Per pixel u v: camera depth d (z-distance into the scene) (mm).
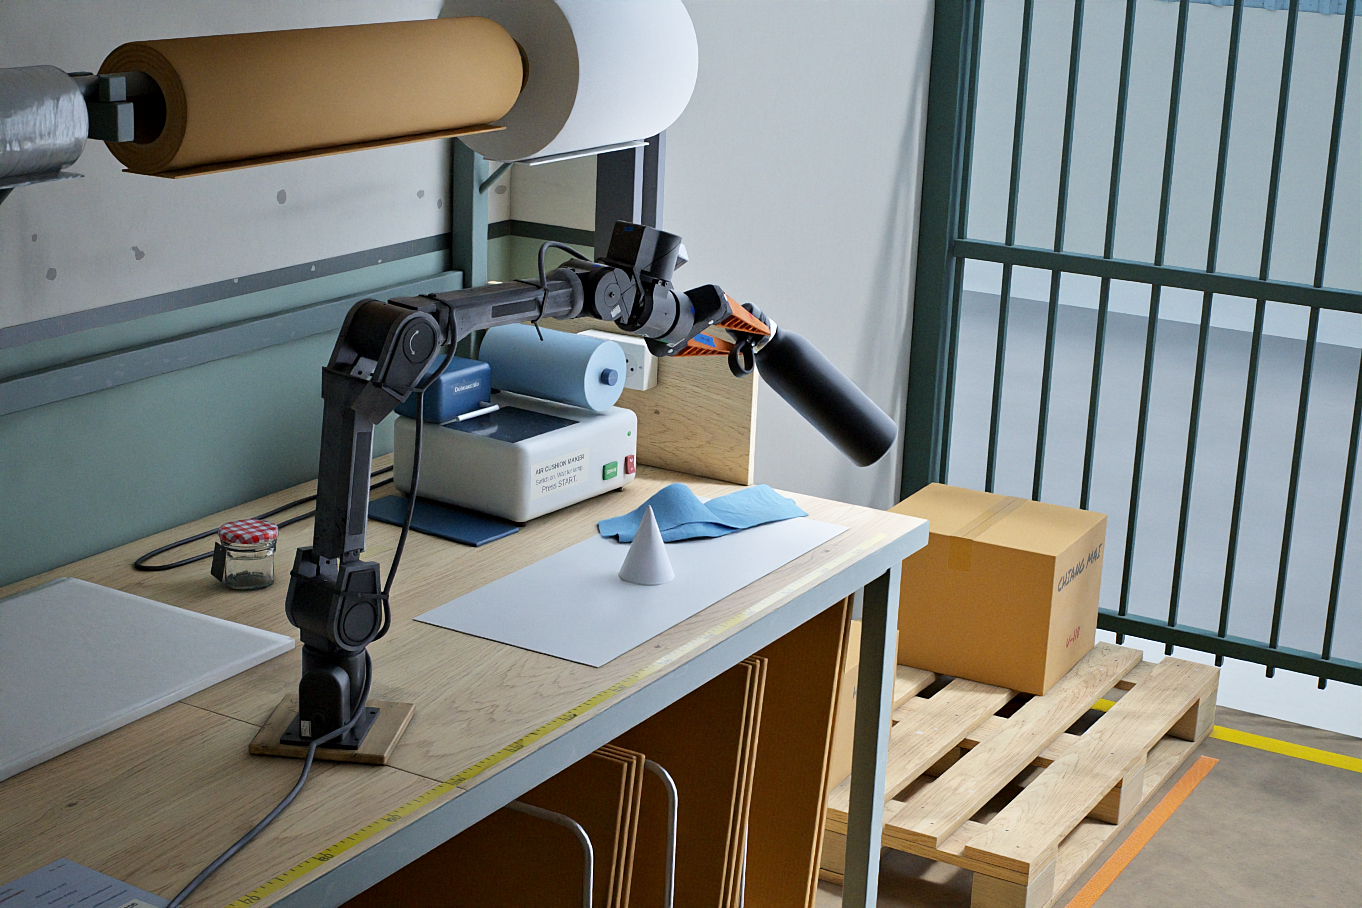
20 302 2523
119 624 2423
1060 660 4347
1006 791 4174
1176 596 4700
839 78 4322
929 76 4709
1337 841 4010
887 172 4603
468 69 2547
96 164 2591
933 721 4131
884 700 3043
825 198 4361
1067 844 3906
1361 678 4515
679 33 2870
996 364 4803
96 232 2611
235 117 2208
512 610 2556
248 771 2085
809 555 2811
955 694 4271
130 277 2676
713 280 4006
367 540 2794
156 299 2721
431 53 2493
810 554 2815
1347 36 4257
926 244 4800
